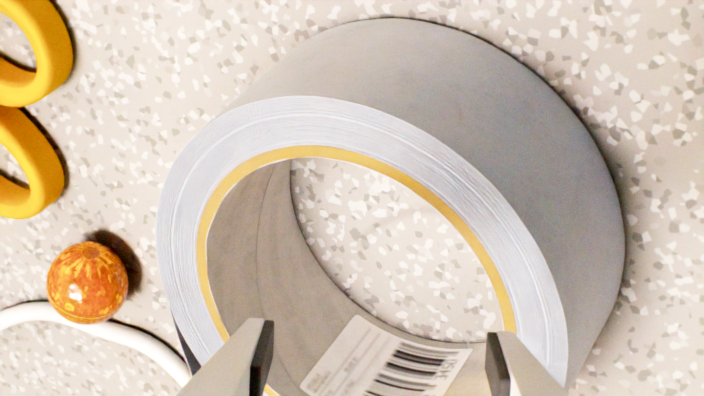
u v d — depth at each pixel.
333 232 0.381
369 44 0.323
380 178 0.363
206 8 0.362
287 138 0.312
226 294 0.355
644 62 0.312
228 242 0.353
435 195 0.301
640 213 0.332
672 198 0.326
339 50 0.324
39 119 0.412
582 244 0.312
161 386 0.449
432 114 0.300
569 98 0.325
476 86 0.312
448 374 0.366
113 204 0.416
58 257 0.415
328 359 0.371
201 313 0.355
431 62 0.315
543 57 0.323
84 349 0.457
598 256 0.319
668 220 0.330
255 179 0.353
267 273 0.371
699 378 0.349
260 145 0.317
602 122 0.324
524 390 0.232
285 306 0.373
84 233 0.428
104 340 0.450
